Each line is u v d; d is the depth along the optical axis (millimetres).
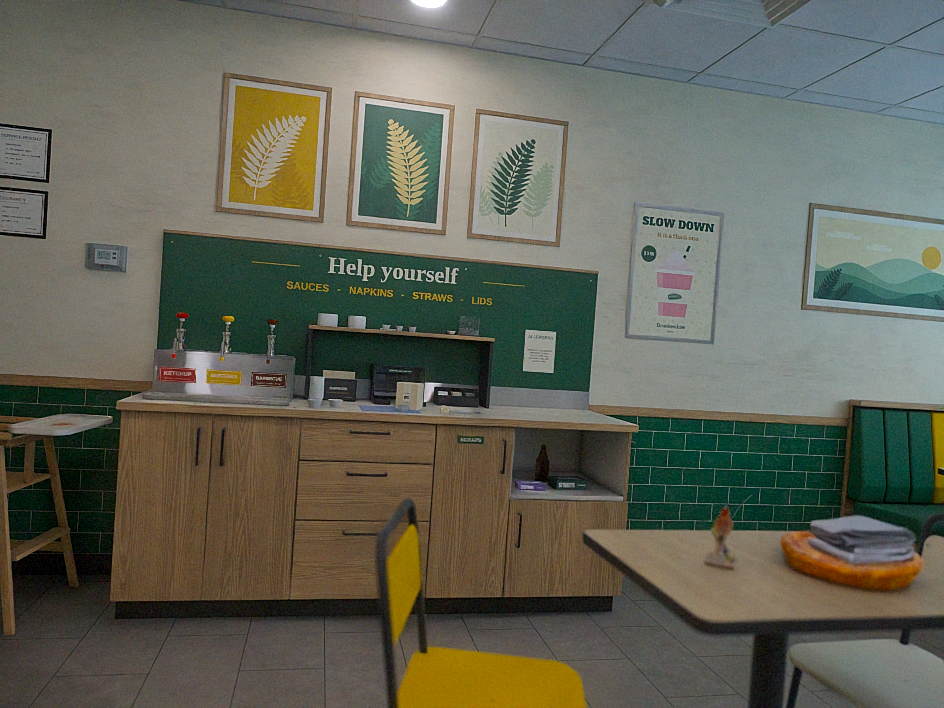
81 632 2661
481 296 3591
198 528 2778
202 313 3307
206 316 3311
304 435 2852
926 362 4210
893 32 3077
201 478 2773
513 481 3363
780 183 3956
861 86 3693
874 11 2908
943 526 3582
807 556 1579
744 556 1695
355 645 2716
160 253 3276
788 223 3976
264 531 2832
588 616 3177
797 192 3981
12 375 3147
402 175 3499
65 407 3207
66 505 3223
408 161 3503
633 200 3771
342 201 3445
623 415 3796
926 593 1510
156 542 2746
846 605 1398
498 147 3598
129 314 3258
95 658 2468
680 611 1334
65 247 3190
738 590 1443
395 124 3482
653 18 3105
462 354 3581
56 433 2626
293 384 3287
